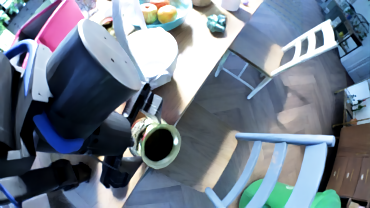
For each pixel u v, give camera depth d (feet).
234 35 1.407
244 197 3.098
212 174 2.004
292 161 3.623
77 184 0.750
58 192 2.454
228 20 1.464
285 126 3.839
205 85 3.894
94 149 0.328
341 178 2.435
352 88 4.008
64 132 0.178
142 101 0.574
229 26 1.437
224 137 2.132
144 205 3.104
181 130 2.108
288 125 3.855
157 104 0.581
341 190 2.178
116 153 0.446
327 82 4.544
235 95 3.900
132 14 1.185
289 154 3.663
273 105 3.945
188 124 2.133
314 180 0.648
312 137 0.811
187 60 1.282
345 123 3.252
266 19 4.922
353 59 4.144
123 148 0.459
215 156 2.064
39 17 0.350
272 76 2.449
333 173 2.912
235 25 1.452
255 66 2.513
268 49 2.602
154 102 0.588
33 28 0.394
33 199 1.348
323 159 0.647
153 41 1.047
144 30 0.911
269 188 1.020
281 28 4.906
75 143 0.196
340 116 4.244
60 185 0.532
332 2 5.181
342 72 5.041
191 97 1.207
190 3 1.144
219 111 3.767
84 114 0.184
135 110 0.559
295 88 4.184
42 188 0.387
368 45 2.409
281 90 4.093
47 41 0.347
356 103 3.293
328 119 4.101
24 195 0.236
